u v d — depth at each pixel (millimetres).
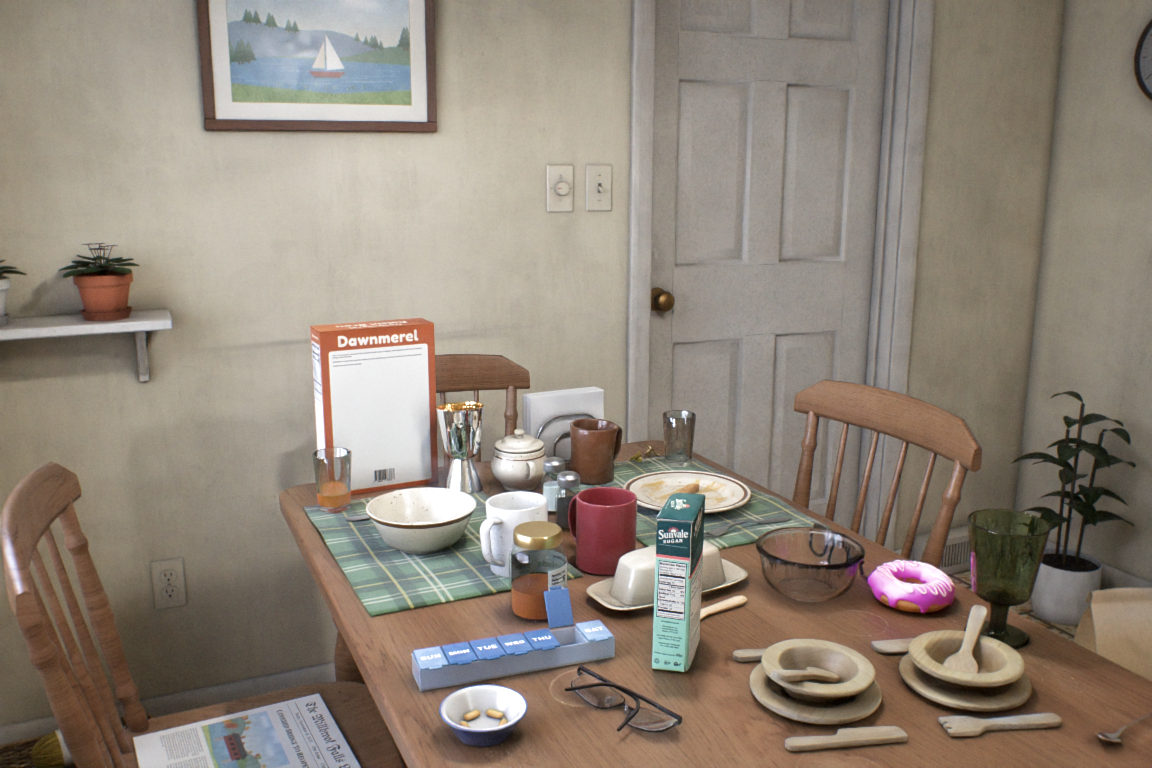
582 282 2510
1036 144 3053
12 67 1912
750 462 2950
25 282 1997
